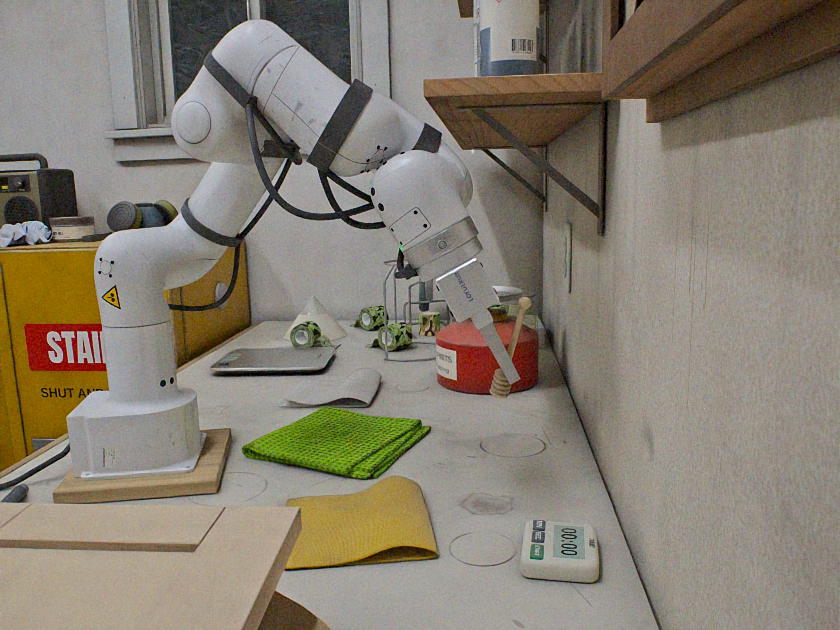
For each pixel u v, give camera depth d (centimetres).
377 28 167.7
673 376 49.6
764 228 32.7
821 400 27.0
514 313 178.9
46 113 182.4
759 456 33.4
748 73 31.3
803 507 28.5
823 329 26.8
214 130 70.3
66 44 178.3
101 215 186.0
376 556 63.9
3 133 184.7
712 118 40.3
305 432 94.4
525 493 76.7
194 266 86.6
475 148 156.6
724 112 38.1
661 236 52.9
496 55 72.4
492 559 63.1
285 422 102.6
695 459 44.2
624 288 68.0
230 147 72.3
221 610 38.3
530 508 73.0
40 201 167.4
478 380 113.3
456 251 65.9
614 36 45.8
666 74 39.9
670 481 50.4
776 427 31.4
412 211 65.0
